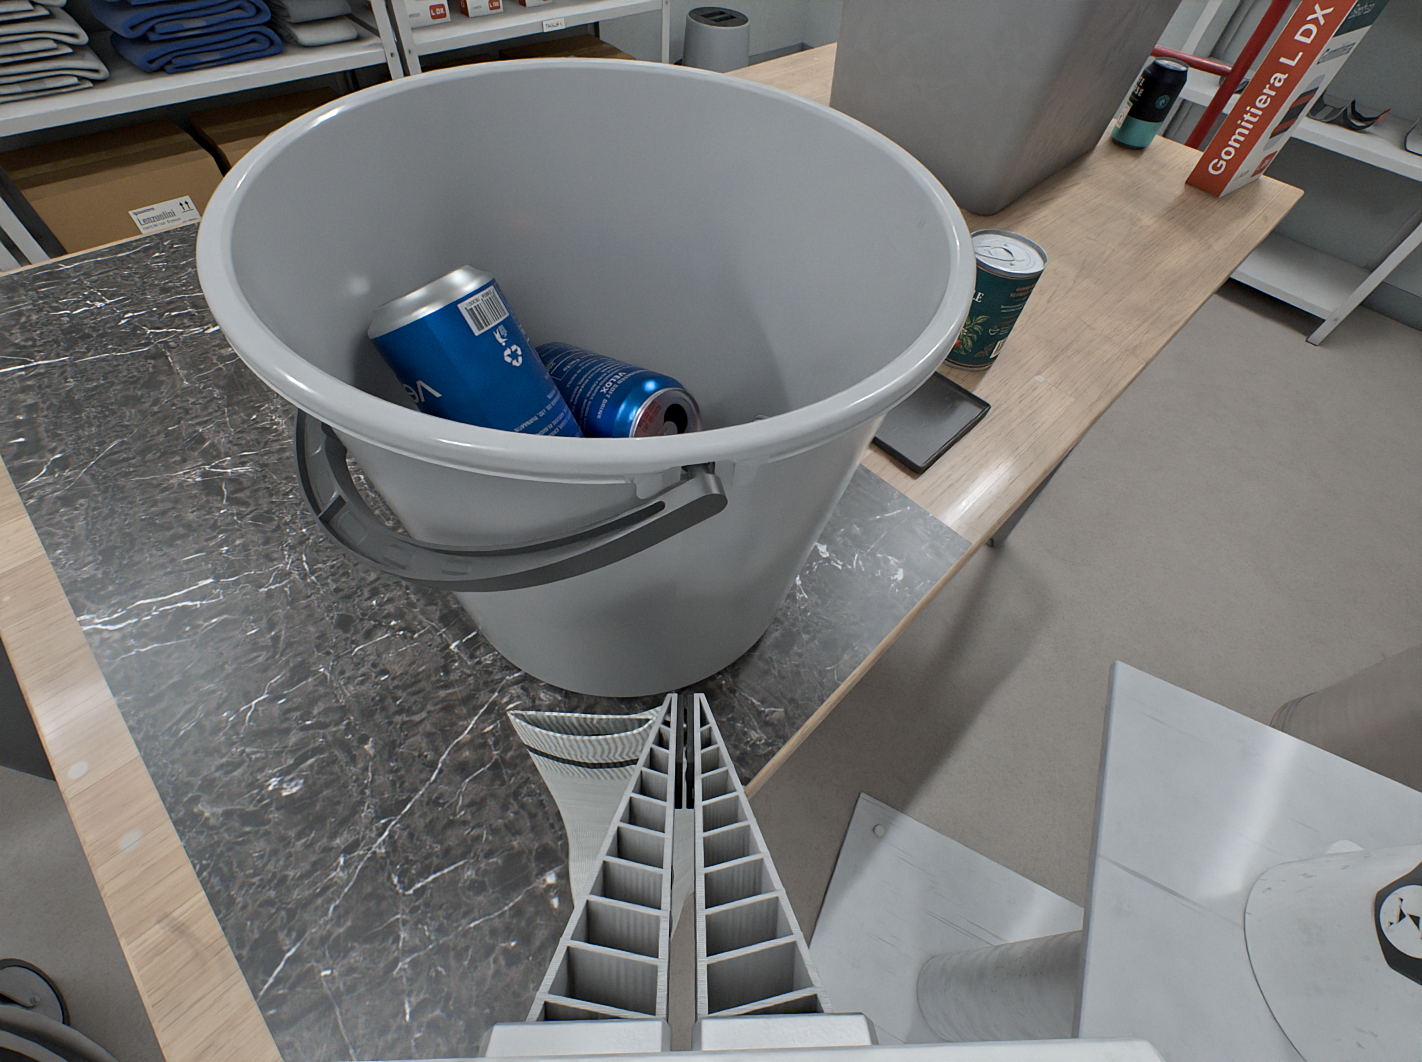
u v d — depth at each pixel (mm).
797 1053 77
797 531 262
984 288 526
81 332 522
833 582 434
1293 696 1392
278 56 1671
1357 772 515
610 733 217
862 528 464
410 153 306
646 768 161
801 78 1010
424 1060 76
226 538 415
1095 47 676
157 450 454
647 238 392
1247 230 813
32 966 908
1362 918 380
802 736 371
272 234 241
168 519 421
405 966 288
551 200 365
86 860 1028
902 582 438
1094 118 841
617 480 168
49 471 436
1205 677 1403
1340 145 1956
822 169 326
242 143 1754
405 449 167
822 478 231
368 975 285
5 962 873
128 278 569
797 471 211
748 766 355
